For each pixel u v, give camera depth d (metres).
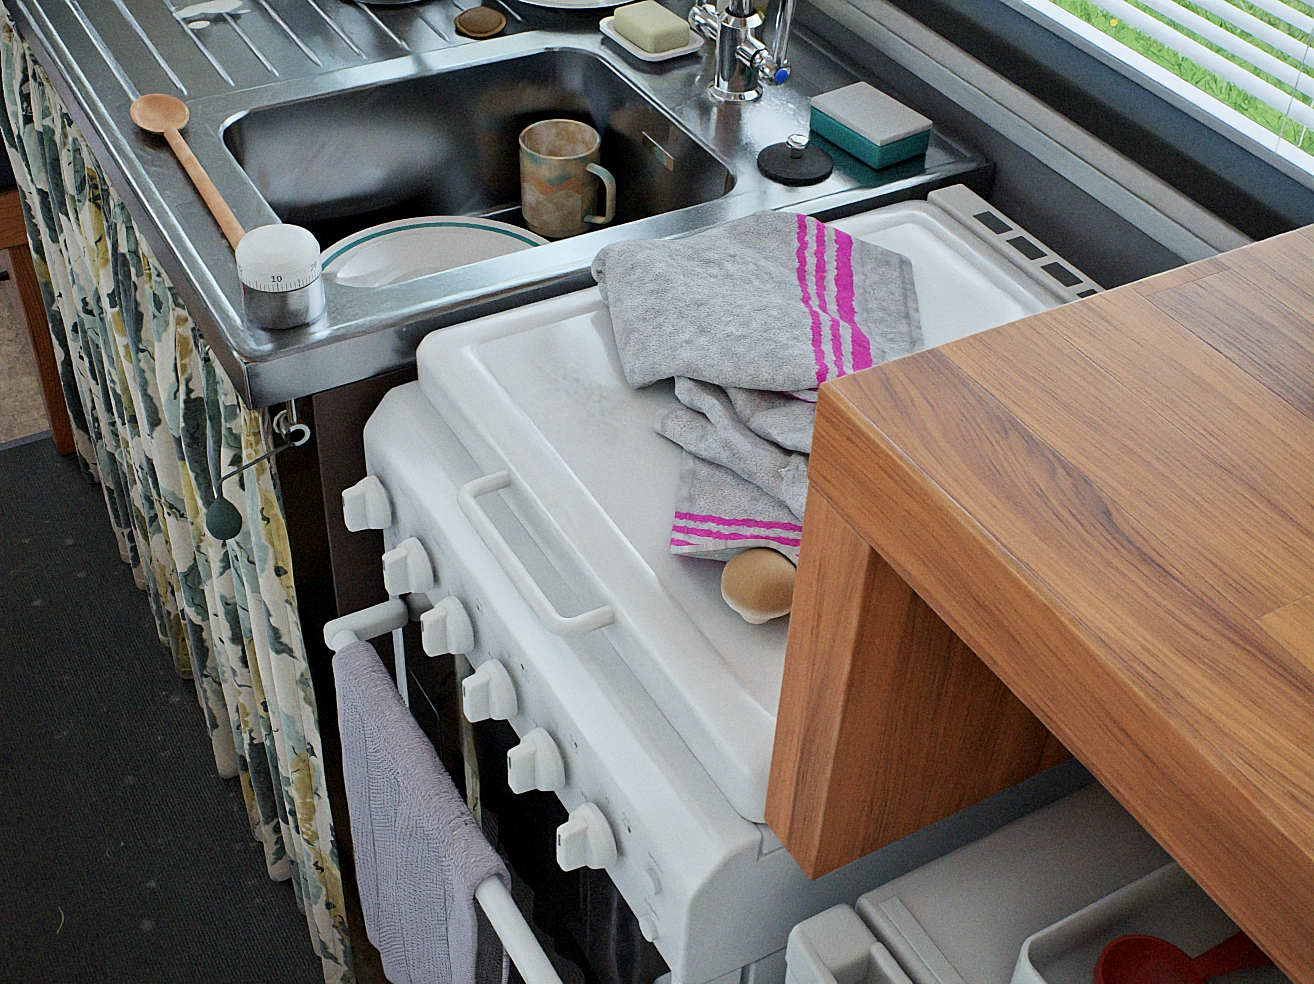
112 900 1.878
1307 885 0.528
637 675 1.018
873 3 1.565
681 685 0.968
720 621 1.007
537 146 1.644
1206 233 1.276
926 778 0.869
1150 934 0.871
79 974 1.802
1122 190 1.338
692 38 1.615
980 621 0.651
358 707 1.267
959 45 1.477
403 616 1.335
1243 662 0.588
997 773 0.908
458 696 1.284
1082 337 0.743
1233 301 0.771
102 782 2.009
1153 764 0.580
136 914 1.865
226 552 1.555
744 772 0.923
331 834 1.582
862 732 0.806
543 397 1.174
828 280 1.278
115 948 1.829
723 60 1.514
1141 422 0.695
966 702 0.842
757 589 0.972
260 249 1.194
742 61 1.498
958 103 1.491
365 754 1.324
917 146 1.461
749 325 1.170
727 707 0.950
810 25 1.669
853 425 0.692
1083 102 1.357
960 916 0.880
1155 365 0.728
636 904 1.018
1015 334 0.742
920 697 0.815
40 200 1.910
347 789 1.383
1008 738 0.890
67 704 2.103
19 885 1.888
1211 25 1.256
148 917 1.862
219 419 1.395
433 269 1.558
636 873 1.000
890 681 0.791
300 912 1.860
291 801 1.639
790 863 0.971
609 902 1.099
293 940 1.848
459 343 1.217
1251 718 0.567
